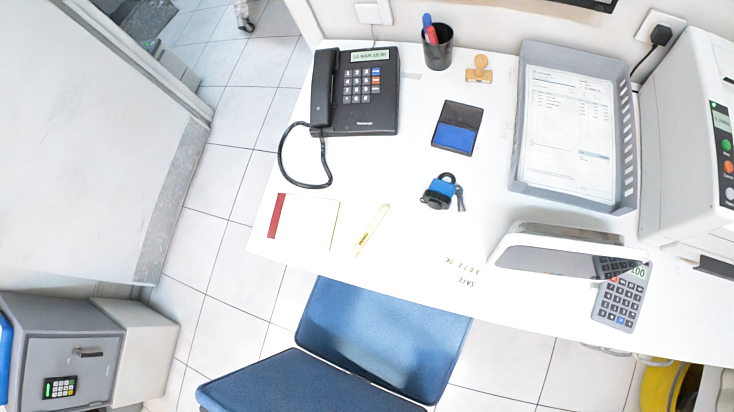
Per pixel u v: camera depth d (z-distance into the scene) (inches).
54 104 37.68
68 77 38.58
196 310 61.72
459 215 23.61
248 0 84.47
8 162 32.82
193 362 58.93
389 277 24.01
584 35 20.11
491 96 25.17
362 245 24.75
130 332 49.30
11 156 33.09
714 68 11.39
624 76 20.05
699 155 12.15
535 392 40.53
